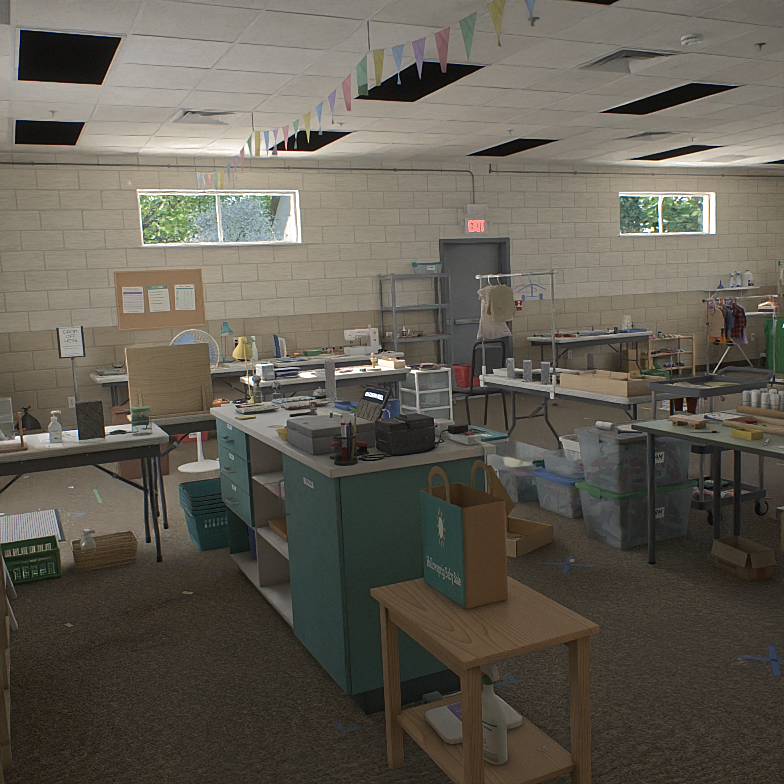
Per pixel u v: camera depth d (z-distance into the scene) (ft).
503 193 34.991
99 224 28.279
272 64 17.887
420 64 13.594
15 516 19.177
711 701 9.512
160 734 9.370
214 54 16.944
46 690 10.563
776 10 15.789
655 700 9.595
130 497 20.588
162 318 29.434
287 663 11.005
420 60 13.581
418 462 9.471
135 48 16.259
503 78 20.118
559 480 16.971
